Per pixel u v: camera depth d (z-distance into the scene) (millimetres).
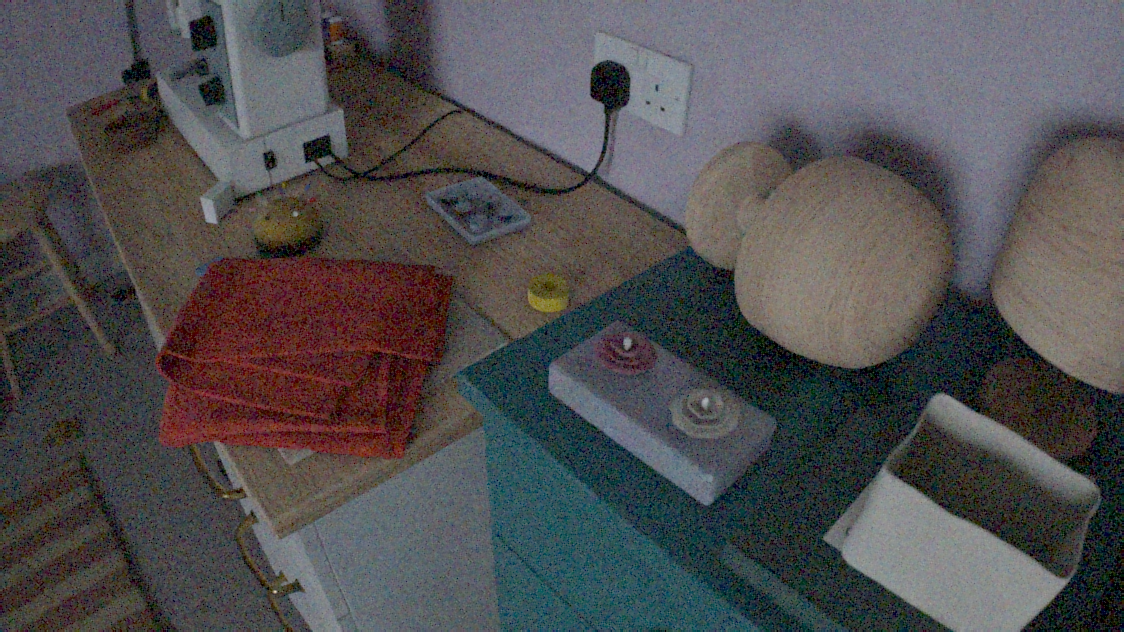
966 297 632
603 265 807
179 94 980
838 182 477
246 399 590
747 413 465
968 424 370
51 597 1101
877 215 452
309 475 559
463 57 1096
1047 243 395
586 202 910
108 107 1135
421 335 676
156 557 1238
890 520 340
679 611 446
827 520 403
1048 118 508
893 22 585
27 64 1495
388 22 1226
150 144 1018
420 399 636
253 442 573
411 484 652
